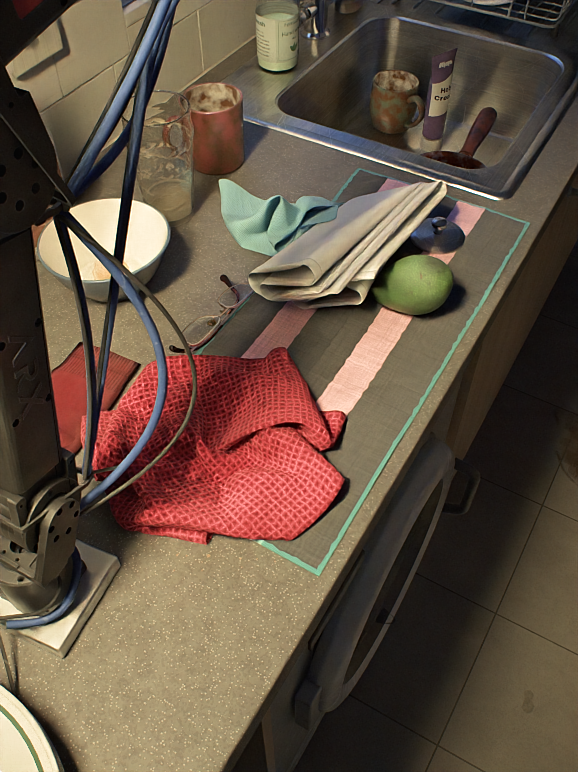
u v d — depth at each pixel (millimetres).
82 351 796
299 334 814
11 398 450
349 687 1128
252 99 1138
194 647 594
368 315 831
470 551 1639
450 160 1213
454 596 1572
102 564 624
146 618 610
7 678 579
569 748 1370
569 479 1755
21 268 415
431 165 1018
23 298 426
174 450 697
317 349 798
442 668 1473
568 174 1006
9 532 519
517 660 1480
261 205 961
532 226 934
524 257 898
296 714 1010
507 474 1767
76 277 442
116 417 712
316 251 764
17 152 363
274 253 899
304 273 783
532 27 1308
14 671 582
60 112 956
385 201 836
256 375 740
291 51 1170
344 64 1298
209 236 928
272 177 1007
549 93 1143
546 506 1709
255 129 1086
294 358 792
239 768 1068
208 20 1150
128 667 584
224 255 904
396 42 1355
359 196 932
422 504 982
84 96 982
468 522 1686
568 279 2206
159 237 858
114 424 699
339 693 1014
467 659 1484
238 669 583
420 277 769
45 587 565
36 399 471
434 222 896
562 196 1008
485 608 1553
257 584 629
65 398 750
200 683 576
